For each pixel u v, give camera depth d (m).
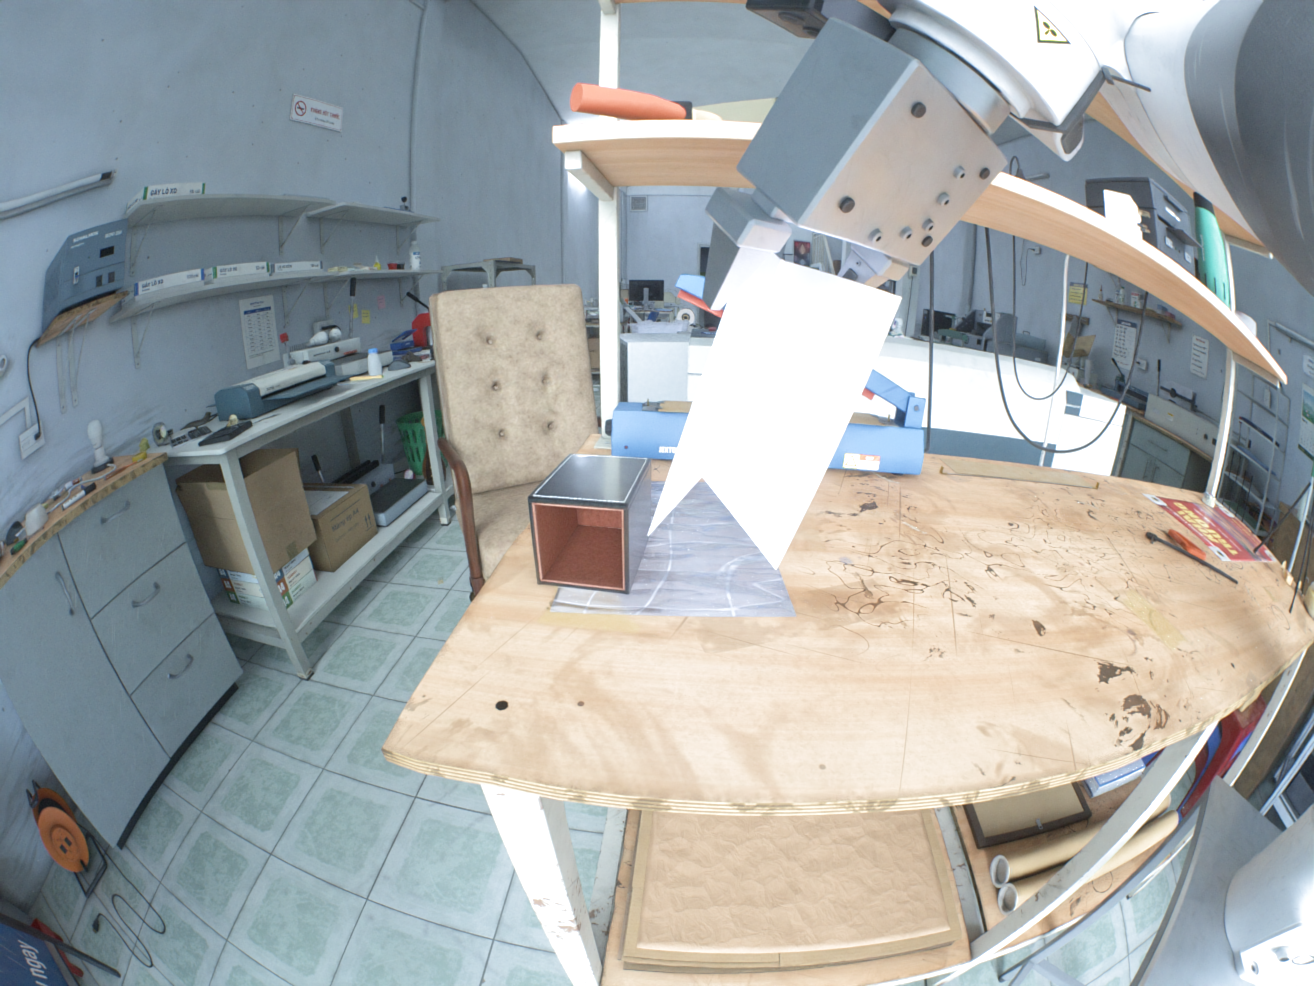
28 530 0.466
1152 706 0.214
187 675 0.999
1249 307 0.957
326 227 1.872
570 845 0.364
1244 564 0.354
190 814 0.796
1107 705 0.229
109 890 0.376
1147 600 0.328
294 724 1.178
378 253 2.345
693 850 0.738
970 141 0.126
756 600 0.366
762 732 0.252
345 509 1.671
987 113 0.106
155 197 0.748
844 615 0.346
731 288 0.184
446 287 3.042
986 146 0.130
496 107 3.353
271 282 1.464
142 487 0.856
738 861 0.714
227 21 0.556
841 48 0.103
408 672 1.433
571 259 6.434
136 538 0.840
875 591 0.373
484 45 2.803
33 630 0.427
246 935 0.566
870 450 0.602
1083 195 2.701
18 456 0.496
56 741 0.421
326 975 0.563
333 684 1.349
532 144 4.347
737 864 0.709
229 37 0.659
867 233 0.161
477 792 1.066
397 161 2.284
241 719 1.150
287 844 0.831
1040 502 0.545
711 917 0.623
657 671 0.298
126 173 0.615
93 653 0.651
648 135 0.363
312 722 1.197
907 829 0.730
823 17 0.129
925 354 0.842
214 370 1.403
